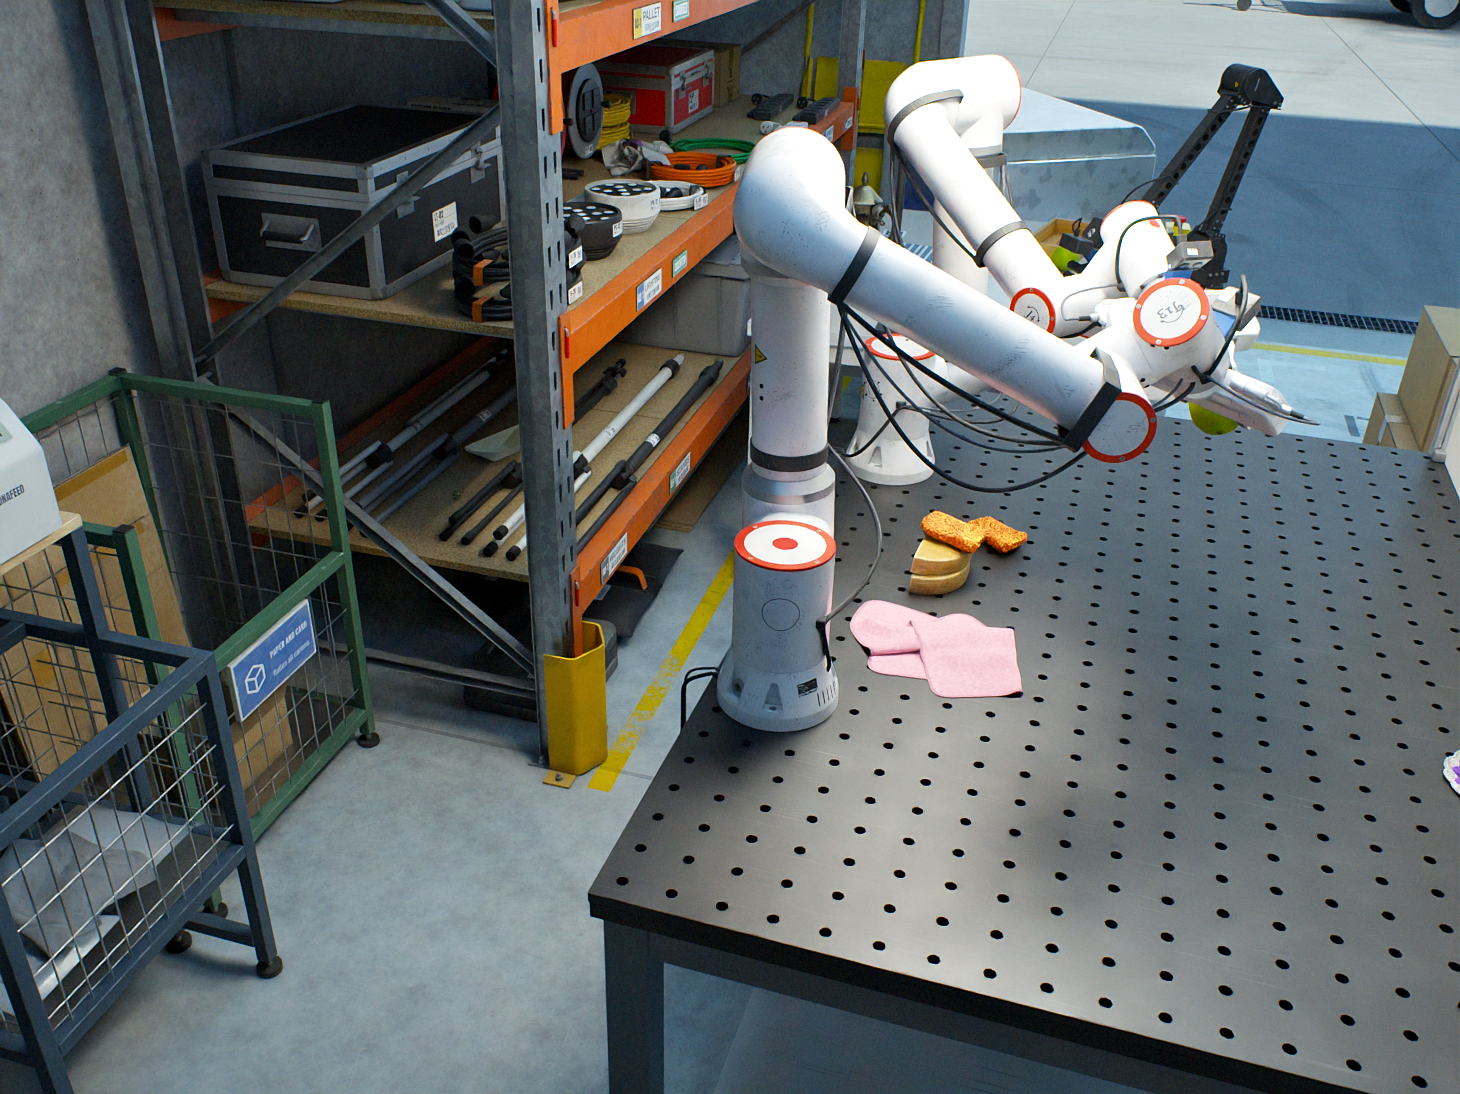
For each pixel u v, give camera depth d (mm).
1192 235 3135
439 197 2616
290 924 2297
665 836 1329
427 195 2568
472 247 2346
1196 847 1335
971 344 1278
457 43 3575
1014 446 2218
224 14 2294
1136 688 1586
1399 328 5429
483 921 2315
